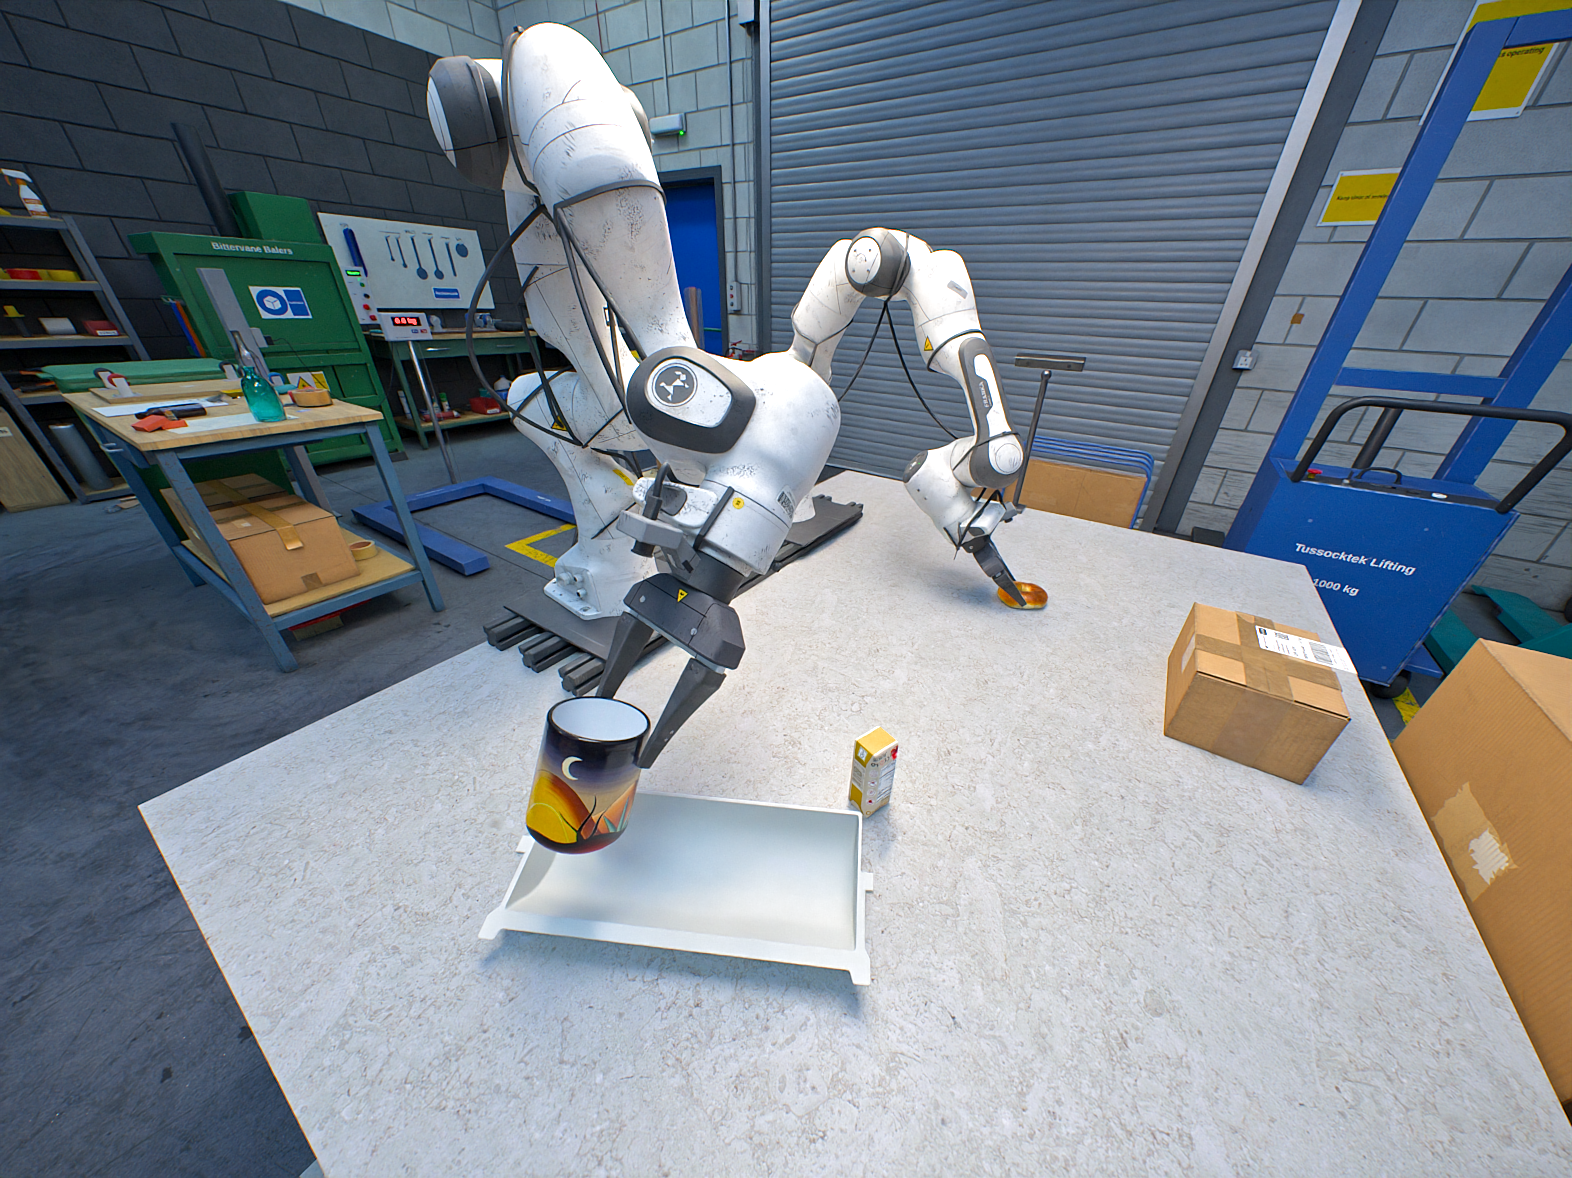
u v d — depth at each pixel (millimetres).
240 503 2094
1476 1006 468
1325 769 708
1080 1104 402
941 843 593
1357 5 2168
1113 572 1217
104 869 1253
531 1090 400
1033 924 518
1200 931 517
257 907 510
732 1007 450
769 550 440
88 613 2193
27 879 1226
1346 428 2735
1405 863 589
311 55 3709
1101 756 716
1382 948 509
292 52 3633
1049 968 484
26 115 2909
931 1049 429
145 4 3113
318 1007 441
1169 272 2822
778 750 707
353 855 559
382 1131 378
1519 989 586
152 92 3217
